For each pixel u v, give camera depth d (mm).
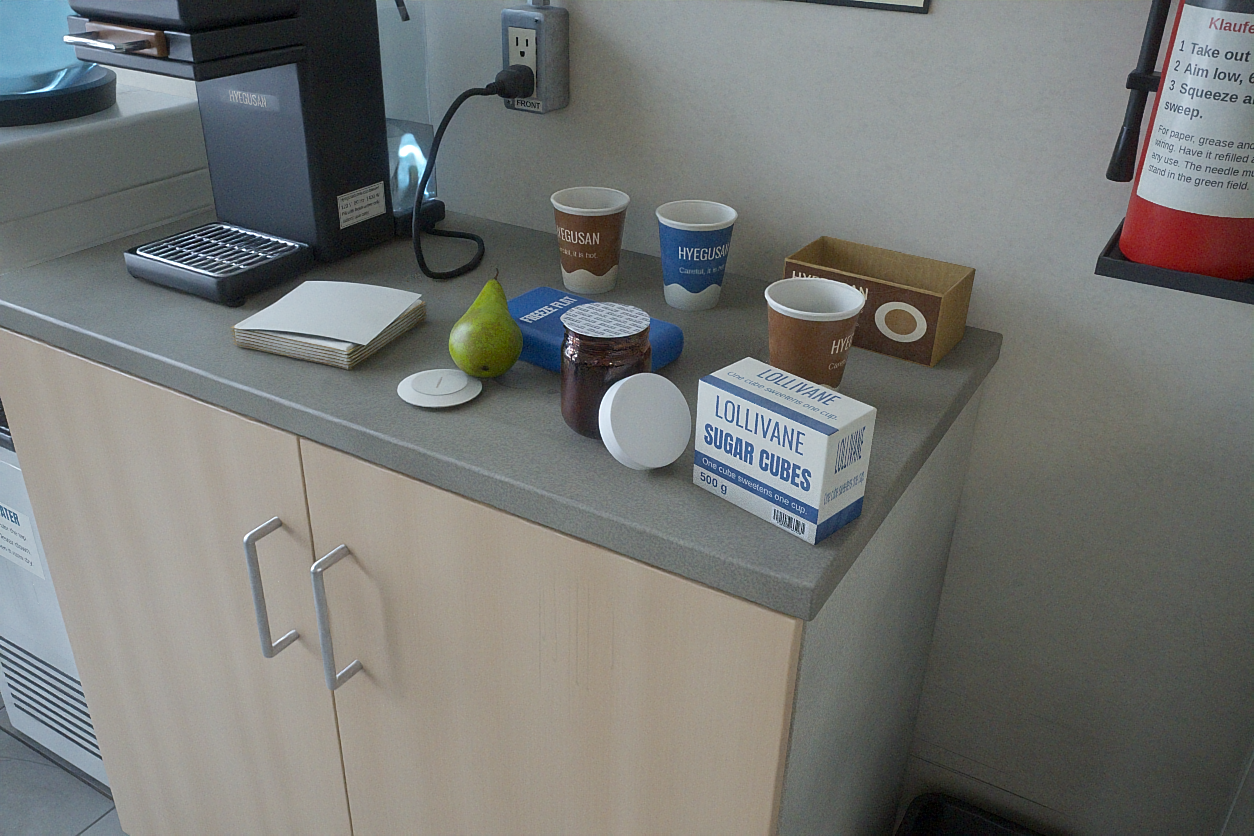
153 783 1341
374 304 1010
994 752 1256
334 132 1101
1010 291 1032
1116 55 907
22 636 1541
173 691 1212
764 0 1042
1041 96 950
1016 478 1105
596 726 855
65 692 1541
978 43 959
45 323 1034
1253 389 956
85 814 1584
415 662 948
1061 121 949
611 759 862
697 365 968
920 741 1305
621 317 824
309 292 1034
